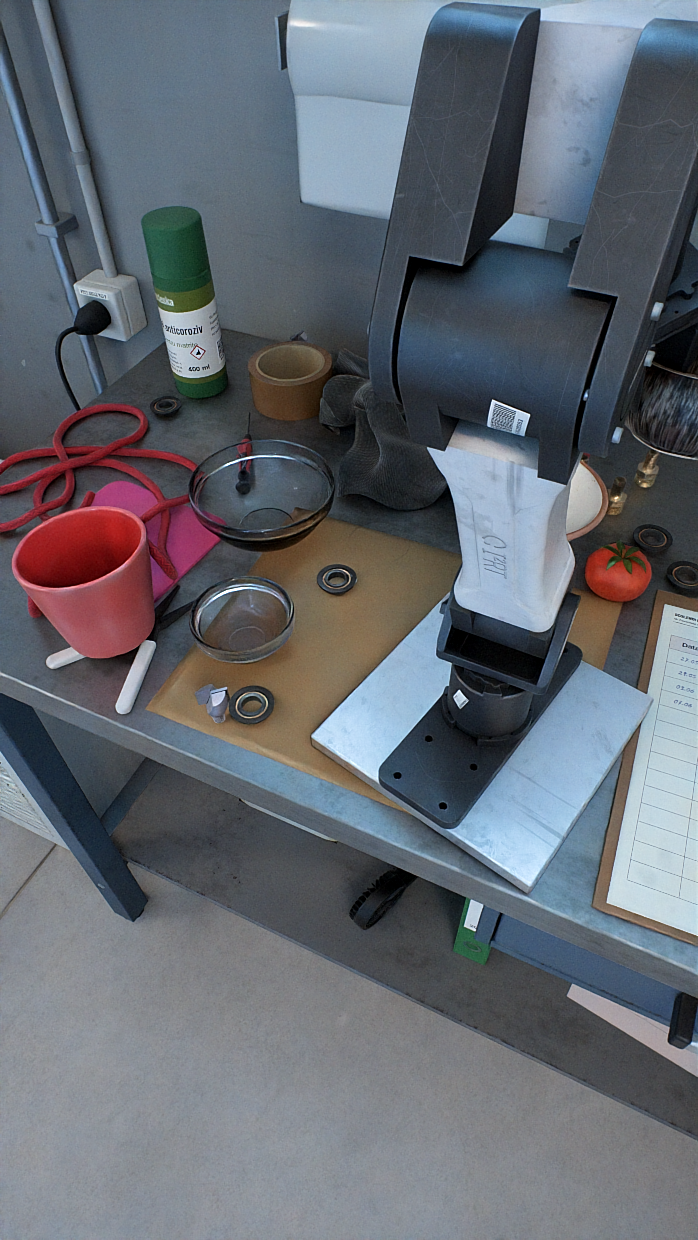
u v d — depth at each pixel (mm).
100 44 846
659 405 578
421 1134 1143
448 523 774
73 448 857
